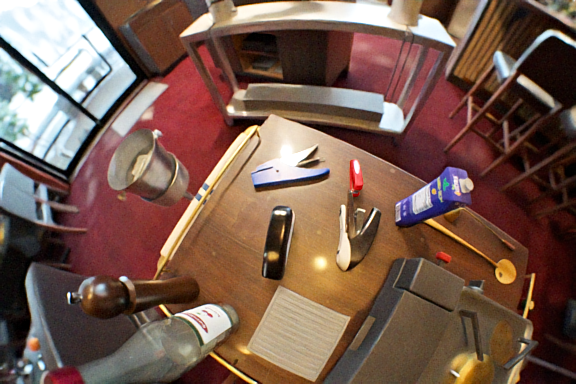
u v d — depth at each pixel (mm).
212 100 1682
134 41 1492
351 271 311
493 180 1056
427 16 2107
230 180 403
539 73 361
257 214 369
